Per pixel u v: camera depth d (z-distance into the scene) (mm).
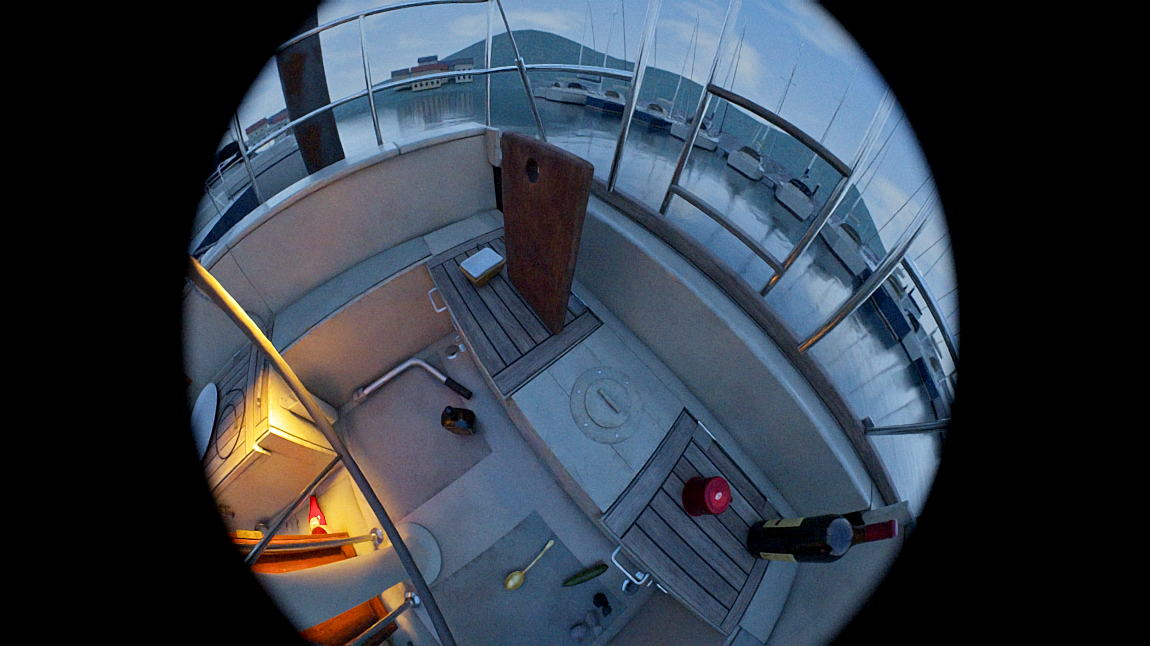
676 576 302
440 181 694
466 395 835
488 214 895
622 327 648
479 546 568
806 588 196
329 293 546
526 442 810
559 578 544
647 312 567
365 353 693
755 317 412
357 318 594
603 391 506
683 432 492
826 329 267
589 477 417
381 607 284
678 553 332
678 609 384
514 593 491
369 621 197
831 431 279
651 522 371
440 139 581
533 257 487
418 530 534
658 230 517
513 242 531
